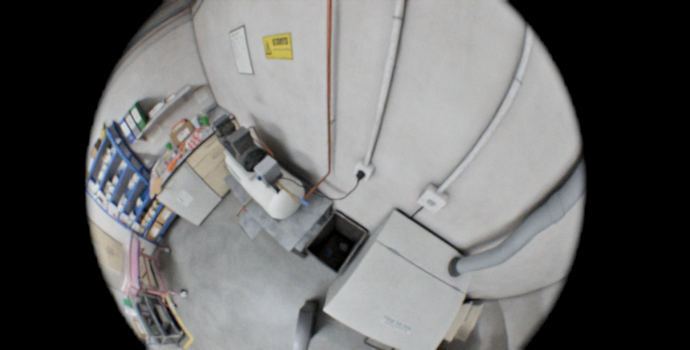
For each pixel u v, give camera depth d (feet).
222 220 5.357
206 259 4.383
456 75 0.724
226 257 4.579
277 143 3.613
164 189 3.015
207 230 5.043
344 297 1.610
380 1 0.569
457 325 1.894
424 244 1.963
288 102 2.220
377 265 1.834
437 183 1.555
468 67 0.608
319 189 3.928
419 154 1.484
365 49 1.018
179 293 3.174
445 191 1.539
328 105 1.632
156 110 2.232
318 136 2.399
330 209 4.174
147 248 3.336
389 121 1.454
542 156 0.415
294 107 2.227
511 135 0.638
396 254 1.907
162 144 3.375
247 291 4.018
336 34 1.017
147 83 1.468
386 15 0.662
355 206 3.313
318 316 3.788
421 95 1.048
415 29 0.645
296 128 2.623
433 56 0.736
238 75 2.464
